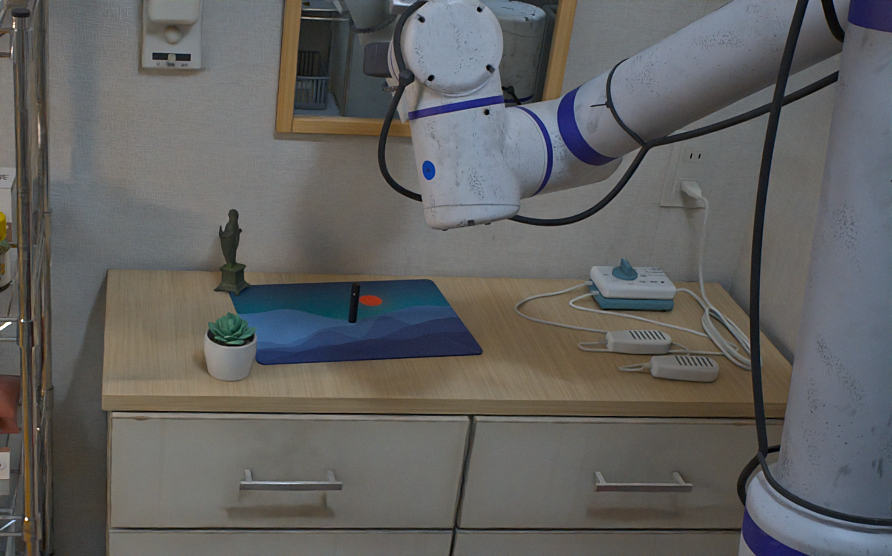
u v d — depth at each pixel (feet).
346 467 5.556
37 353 6.581
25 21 4.598
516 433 5.550
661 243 6.597
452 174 4.409
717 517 5.856
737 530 5.920
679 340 6.084
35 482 5.504
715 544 5.925
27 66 4.676
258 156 6.193
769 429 5.655
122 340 5.729
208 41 5.916
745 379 5.793
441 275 6.573
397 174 6.298
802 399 3.364
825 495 3.354
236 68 5.985
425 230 6.449
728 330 6.209
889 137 3.008
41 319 6.336
